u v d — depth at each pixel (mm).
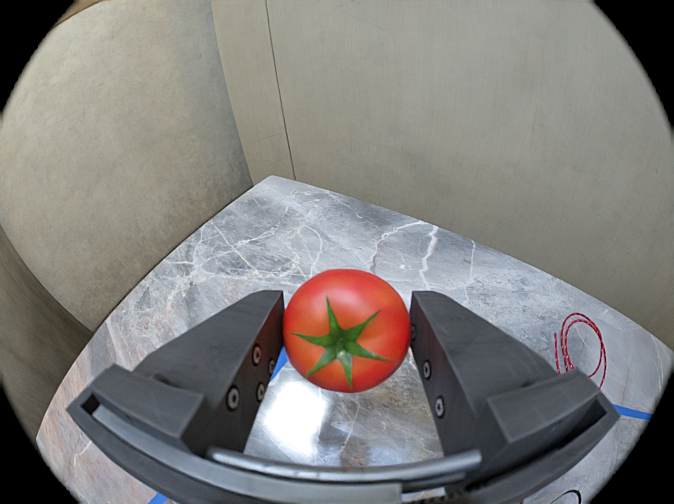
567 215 310
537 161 302
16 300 311
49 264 716
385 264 349
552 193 313
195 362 58
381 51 340
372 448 184
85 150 776
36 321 436
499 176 373
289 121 587
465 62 273
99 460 113
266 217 450
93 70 550
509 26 176
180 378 50
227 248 400
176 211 1563
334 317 88
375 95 416
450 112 355
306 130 579
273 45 433
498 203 408
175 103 1187
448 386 57
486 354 59
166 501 111
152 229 1429
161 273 371
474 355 59
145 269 1464
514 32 178
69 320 814
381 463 171
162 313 311
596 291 320
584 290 348
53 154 568
